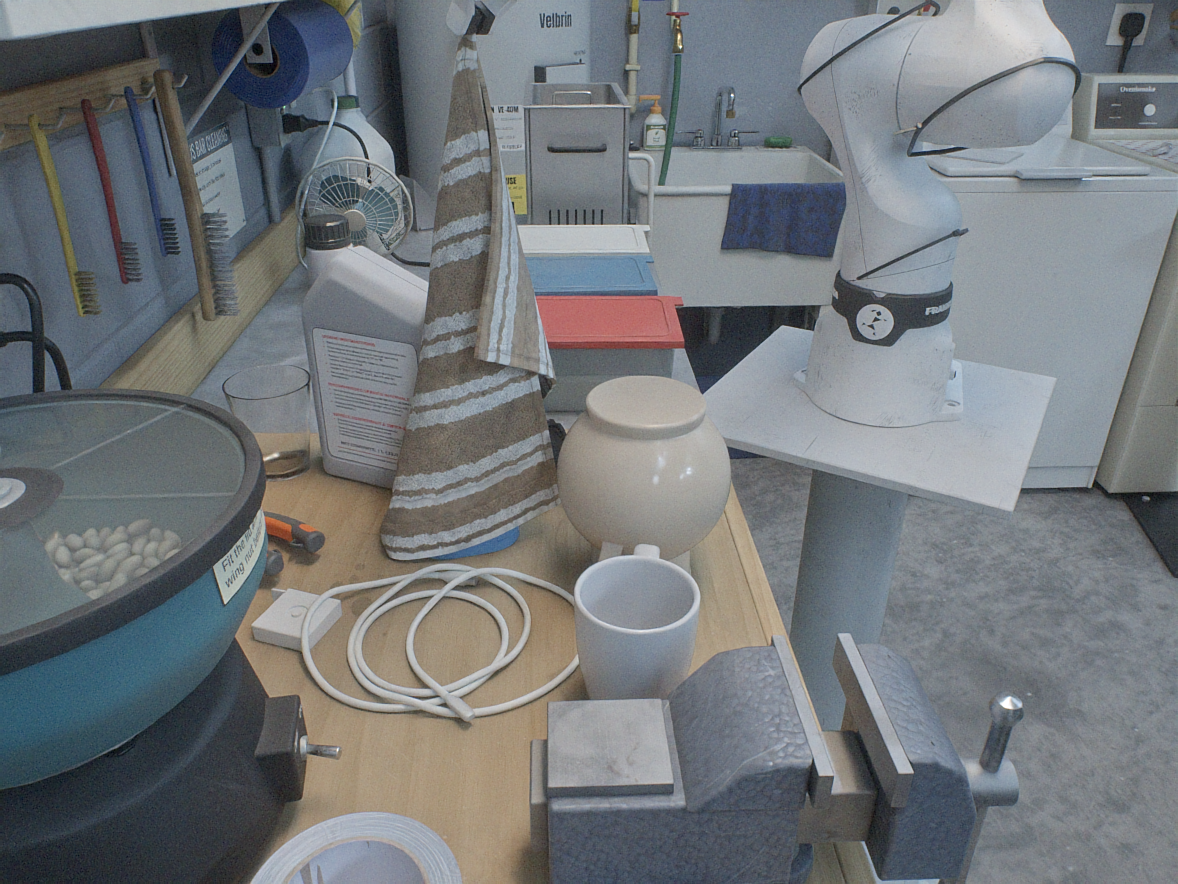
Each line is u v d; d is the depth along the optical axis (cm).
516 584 77.0
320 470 94.3
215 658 45.5
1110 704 188.0
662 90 276.7
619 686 58.5
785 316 312.9
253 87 110.4
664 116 280.2
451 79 221.6
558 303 111.5
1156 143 258.1
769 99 279.1
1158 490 256.8
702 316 311.7
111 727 40.4
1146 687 192.5
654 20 267.4
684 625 57.2
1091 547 238.7
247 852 50.7
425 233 177.2
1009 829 160.8
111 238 95.7
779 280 247.0
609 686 58.9
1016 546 239.1
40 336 58.9
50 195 75.8
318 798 57.2
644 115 279.9
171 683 41.8
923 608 216.0
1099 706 187.5
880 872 48.0
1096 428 249.9
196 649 42.2
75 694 37.9
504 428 77.0
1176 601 218.5
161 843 46.1
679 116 280.4
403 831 49.2
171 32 112.1
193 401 54.1
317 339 85.6
